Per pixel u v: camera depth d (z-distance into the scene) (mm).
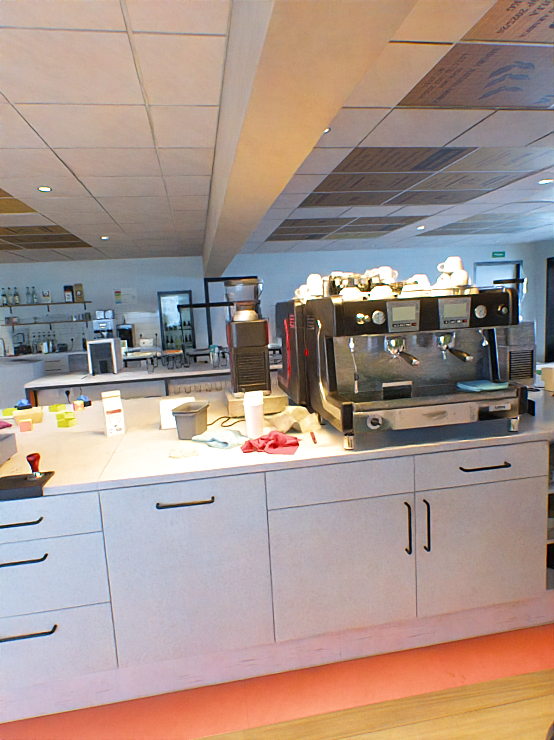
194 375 4588
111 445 2128
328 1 971
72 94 2182
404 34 1844
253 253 8904
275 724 1685
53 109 2327
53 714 1781
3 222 4888
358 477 1843
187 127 2648
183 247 7538
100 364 4657
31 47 1788
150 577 1752
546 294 9766
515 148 3405
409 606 1953
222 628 1826
